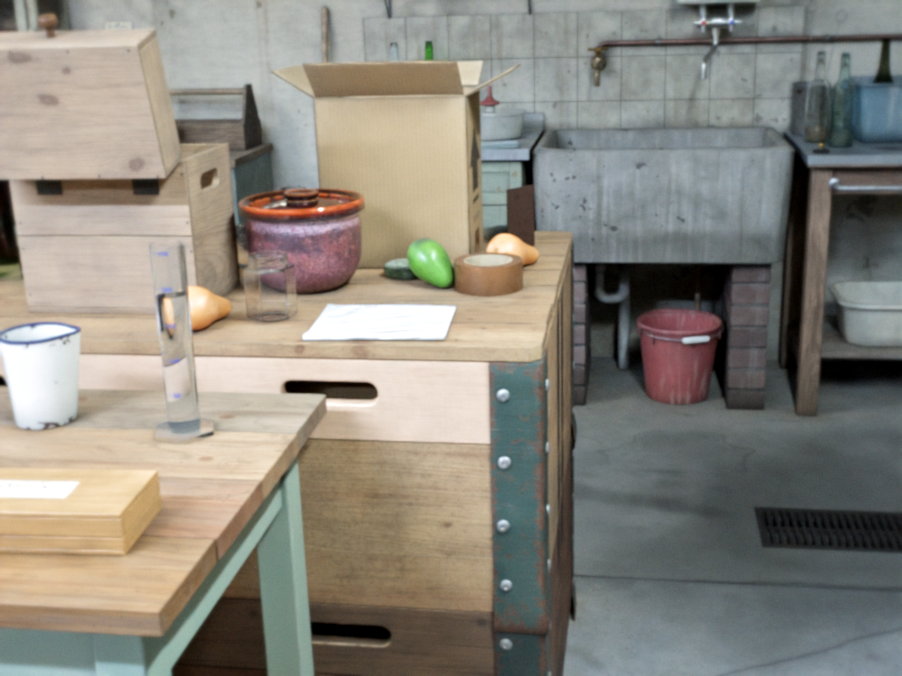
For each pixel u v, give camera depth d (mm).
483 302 1843
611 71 4012
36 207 1810
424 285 1961
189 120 4246
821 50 3895
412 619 1764
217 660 1842
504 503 1679
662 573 2726
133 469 1390
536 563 1700
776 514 3004
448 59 4087
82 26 4270
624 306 4115
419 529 1717
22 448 1467
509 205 2165
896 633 2452
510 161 3596
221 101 4275
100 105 1633
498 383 1625
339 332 1688
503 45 4043
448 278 1919
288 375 1675
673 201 3537
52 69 1614
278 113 4254
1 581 1131
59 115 1651
